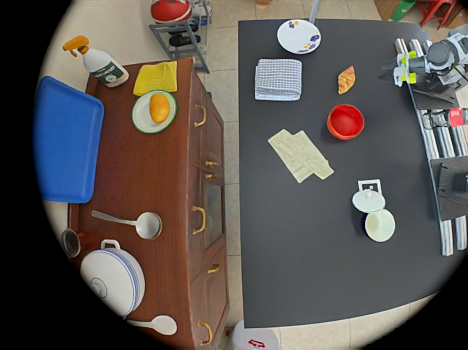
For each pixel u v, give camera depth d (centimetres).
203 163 94.4
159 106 69.6
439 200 65.6
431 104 76.6
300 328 123.1
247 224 67.2
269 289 61.2
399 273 62.0
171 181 69.2
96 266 47.9
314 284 61.6
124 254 54.4
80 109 68.4
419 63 60.4
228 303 115.6
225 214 146.1
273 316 58.6
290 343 119.7
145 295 58.0
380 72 84.7
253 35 89.9
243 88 82.0
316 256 64.2
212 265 92.3
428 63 54.5
